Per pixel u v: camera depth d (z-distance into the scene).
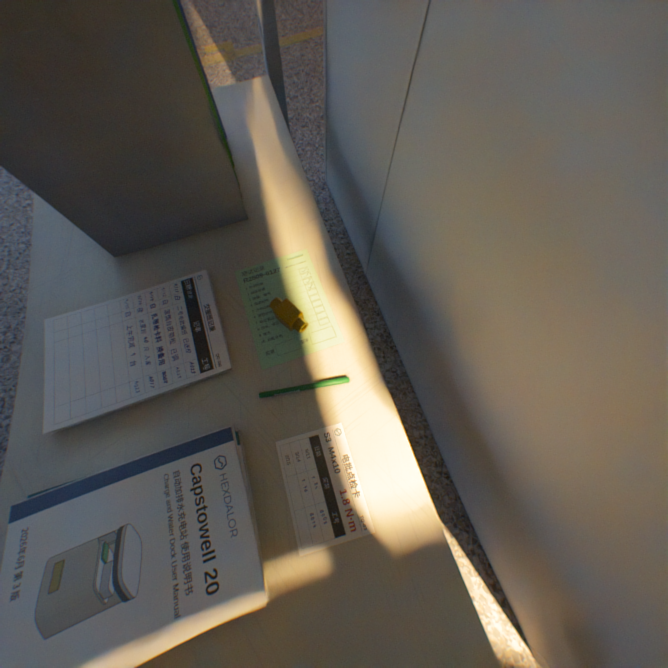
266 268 0.514
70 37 0.306
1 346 0.747
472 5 0.257
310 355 0.449
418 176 0.385
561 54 0.202
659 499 0.220
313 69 1.092
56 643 0.327
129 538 0.354
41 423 0.438
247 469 0.394
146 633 0.322
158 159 0.415
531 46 0.218
